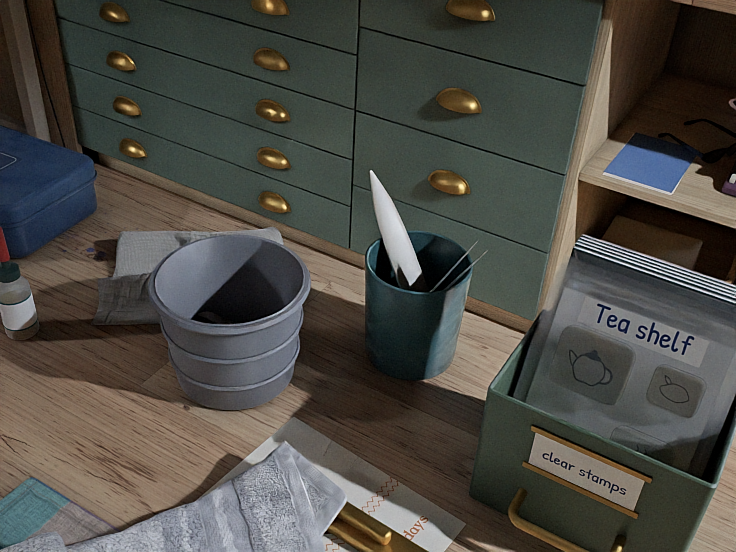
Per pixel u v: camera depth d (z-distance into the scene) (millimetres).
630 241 1994
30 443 544
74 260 706
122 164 2518
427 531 504
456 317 584
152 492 518
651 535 460
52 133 2501
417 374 602
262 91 1987
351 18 1755
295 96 1941
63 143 2352
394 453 552
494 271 1892
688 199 1622
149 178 2484
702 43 2052
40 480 521
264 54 1906
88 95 2332
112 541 464
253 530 487
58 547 443
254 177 2148
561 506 485
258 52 1923
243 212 2341
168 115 2201
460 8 1588
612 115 1778
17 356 609
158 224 755
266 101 1993
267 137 2054
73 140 2464
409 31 1698
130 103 2244
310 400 588
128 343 626
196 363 546
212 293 614
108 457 538
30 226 692
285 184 2102
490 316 2056
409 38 1706
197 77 2076
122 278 651
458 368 621
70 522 496
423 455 552
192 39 2021
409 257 607
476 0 1582
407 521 509
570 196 1715
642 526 460
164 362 611
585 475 462
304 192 2081
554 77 1585
